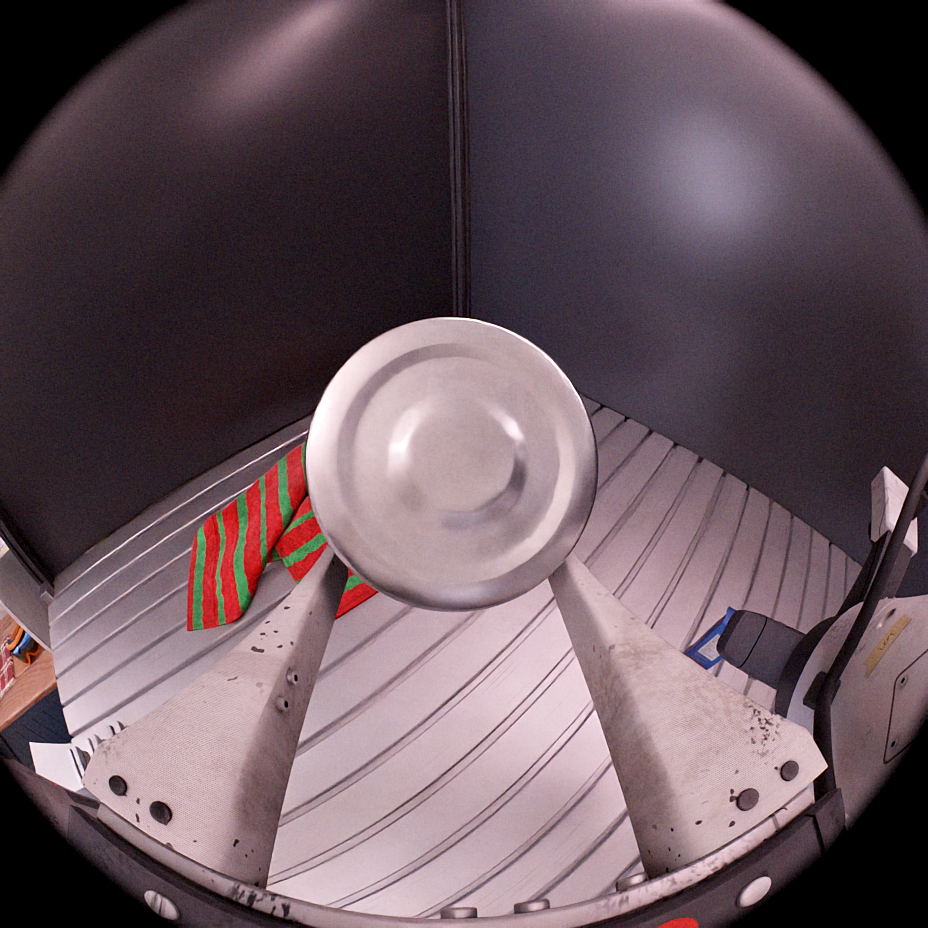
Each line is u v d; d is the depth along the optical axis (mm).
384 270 665
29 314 218
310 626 80
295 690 65
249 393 594
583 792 249
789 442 441
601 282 583
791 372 394
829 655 66
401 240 653
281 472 540
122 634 338
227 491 552
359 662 359
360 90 396
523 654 365
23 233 134
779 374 413
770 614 361
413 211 632
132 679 293
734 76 158
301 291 571
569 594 94
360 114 432
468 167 616
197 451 562
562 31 276
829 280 269
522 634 395
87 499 414
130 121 173
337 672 349
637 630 70
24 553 292
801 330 350
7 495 262
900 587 259
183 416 516
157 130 224
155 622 364
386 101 440
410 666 362
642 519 496
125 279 336
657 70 247
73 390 338
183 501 534
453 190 650
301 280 560
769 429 465
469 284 798
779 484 482
